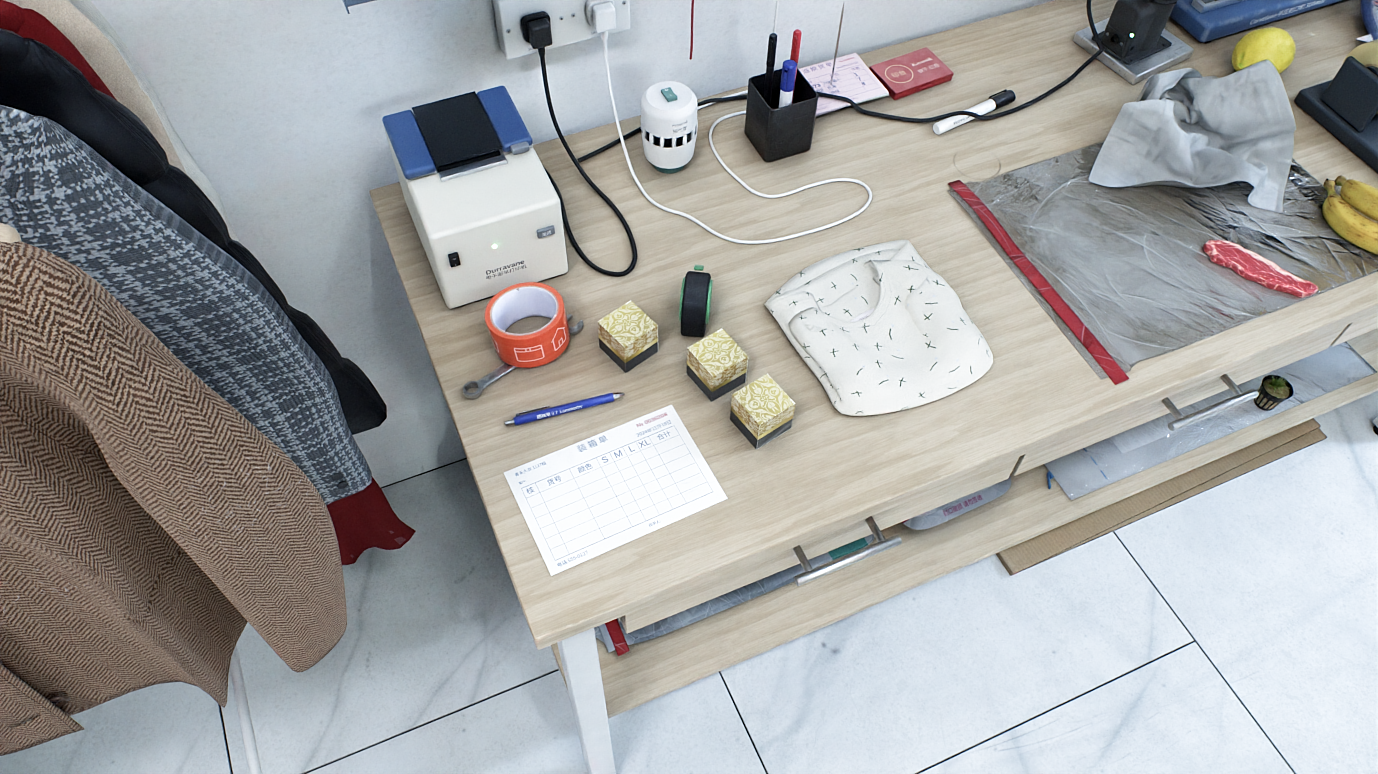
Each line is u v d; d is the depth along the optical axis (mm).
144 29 1142
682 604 1193
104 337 586
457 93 1375
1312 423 2094
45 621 808
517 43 1313
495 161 1247
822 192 1420
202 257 858
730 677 1790
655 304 1300
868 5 1556
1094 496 1779
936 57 1571
